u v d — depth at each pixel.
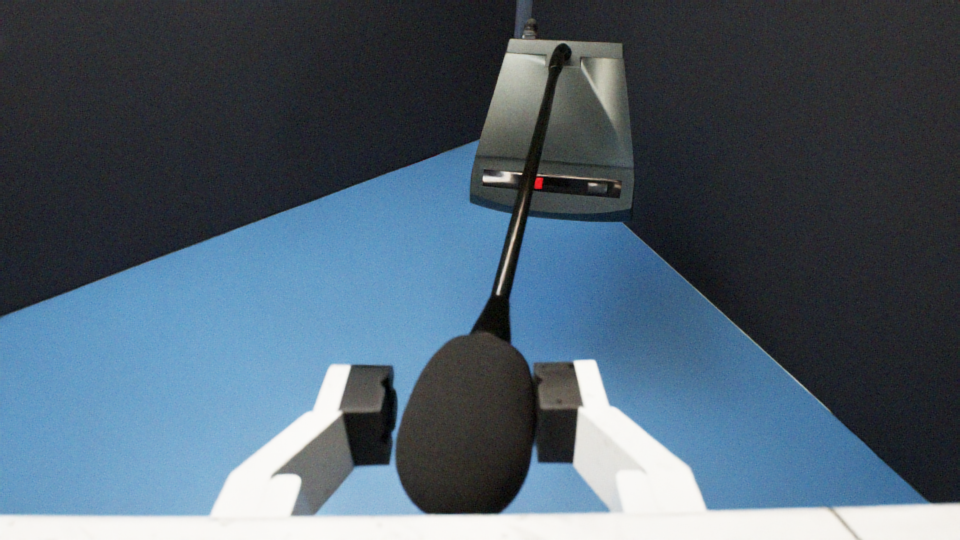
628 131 0.408
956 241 0.486
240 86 0.732
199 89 0.705
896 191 0.515
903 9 0.452
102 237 0.768
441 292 0.804
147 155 0.725
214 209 0.838
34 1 0.553
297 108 0.800
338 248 0.859
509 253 0.173
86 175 0.699
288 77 0.761
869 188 0.536
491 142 0.428
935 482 0.596
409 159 0.990
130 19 0.611
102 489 0.608
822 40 0.519
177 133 0.728
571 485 0.621
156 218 0.794
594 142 0.414
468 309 0.784
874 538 0.076
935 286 0.517
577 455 0.118
